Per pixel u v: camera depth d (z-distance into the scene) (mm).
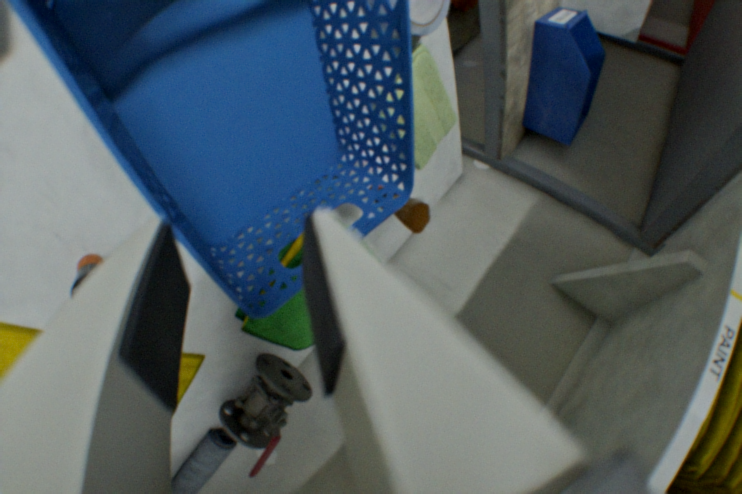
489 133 524
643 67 571
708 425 135
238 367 420
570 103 416
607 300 365
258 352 438
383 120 243
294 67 222
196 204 234
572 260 471
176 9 128
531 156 583
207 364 363
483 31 334
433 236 585
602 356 354
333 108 275
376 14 163
